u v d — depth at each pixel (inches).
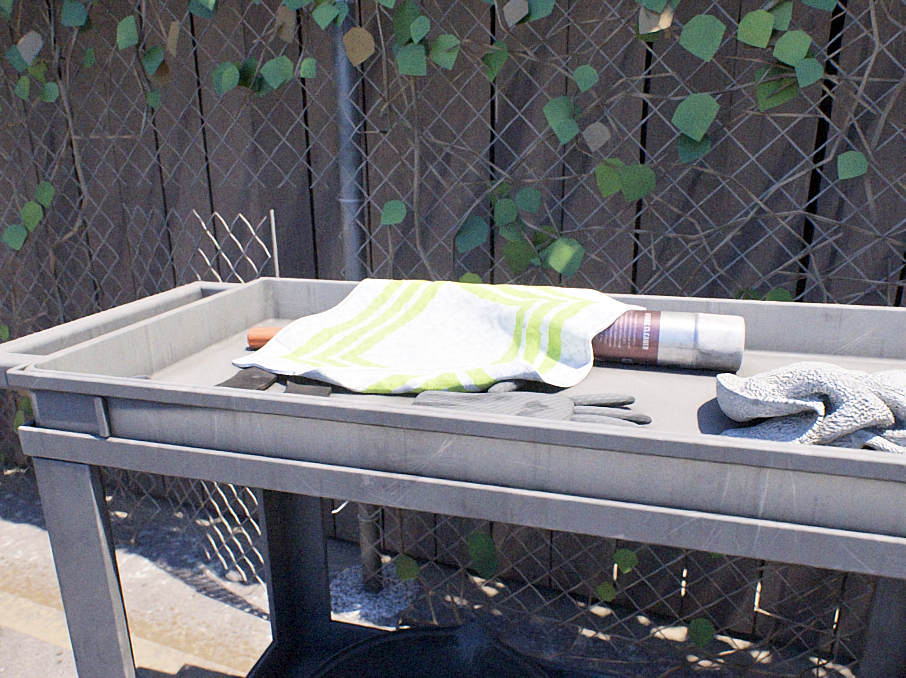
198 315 33.15
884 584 34.05
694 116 38.25
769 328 32.11
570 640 56.26
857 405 20.48
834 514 17.26
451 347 33.17
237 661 54.42
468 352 32.67
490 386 27.24
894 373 24.62
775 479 17.43
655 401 26.83
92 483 24.07
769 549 17.75
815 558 17.48
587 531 19.07
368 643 41.03
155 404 22.42
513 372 26.68
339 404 20.26
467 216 45.76
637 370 30.44
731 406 22.96
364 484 20.72
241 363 31.34
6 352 26.18
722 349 28.95
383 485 20.54
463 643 41.76
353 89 48.56
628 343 30.10
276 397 20.84
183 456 22.41
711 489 17.98
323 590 44.32
